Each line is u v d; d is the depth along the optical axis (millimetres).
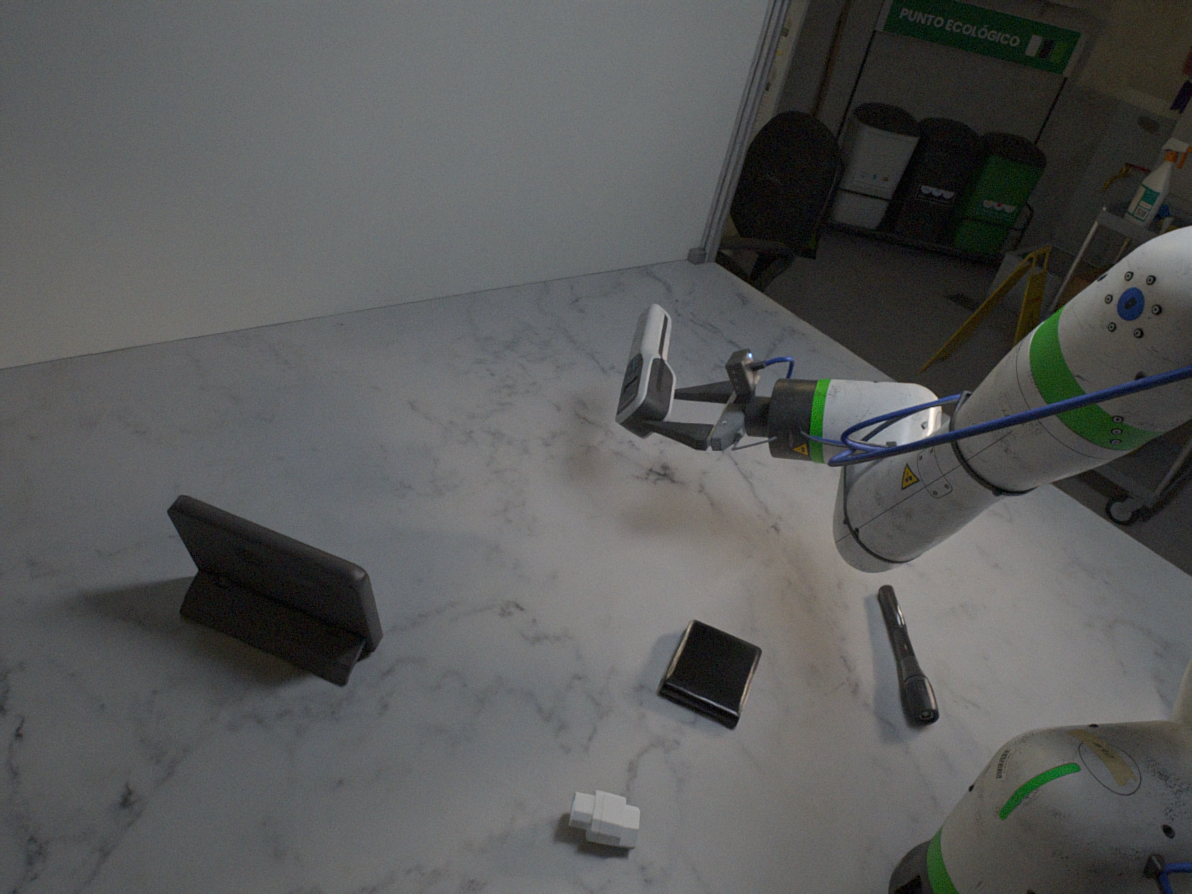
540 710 927
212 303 1334
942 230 4314
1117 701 1109
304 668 910
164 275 1264
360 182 1374
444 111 1395
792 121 2608
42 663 852
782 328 1784
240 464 1139
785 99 4277
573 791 859
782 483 1348
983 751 1001
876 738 986
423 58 1323
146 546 997
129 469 1090
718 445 1080
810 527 1274
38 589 920
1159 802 672
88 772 775
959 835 750
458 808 820
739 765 921
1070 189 4300
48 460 1074
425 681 927
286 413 1243
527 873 784
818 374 1656
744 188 2761
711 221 1932
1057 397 684
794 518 1283
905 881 819
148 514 1037
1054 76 4152
